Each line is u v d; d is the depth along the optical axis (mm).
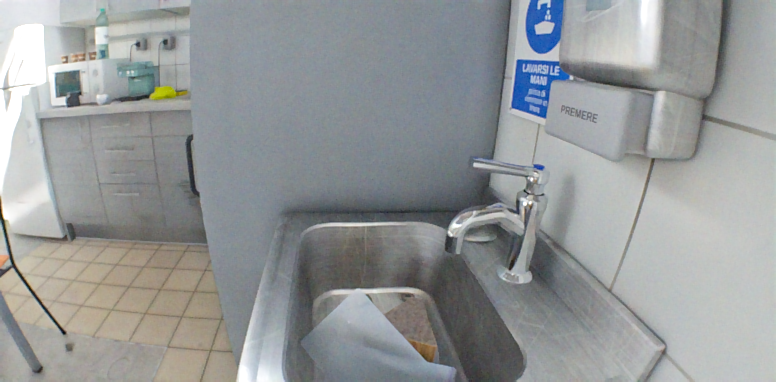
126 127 1597
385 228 541
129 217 1770
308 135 522
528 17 446
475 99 545
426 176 577
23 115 1351
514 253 391
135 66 1603
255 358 263
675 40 164
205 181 517
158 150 1678
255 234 563
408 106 532
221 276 580
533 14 432
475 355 383
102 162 1629
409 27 489
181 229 1922
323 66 490
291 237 474
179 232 1926
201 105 476
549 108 267
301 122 513
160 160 1698
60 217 1698
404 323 357
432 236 545
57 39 1526
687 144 203
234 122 495
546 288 388
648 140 202
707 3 158
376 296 551
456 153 572
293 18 458
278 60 475
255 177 530
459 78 529
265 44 464
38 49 1370
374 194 573
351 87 508
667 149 201
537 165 363
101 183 1673
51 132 1495
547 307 353
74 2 1466
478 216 363
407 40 496
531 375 262
